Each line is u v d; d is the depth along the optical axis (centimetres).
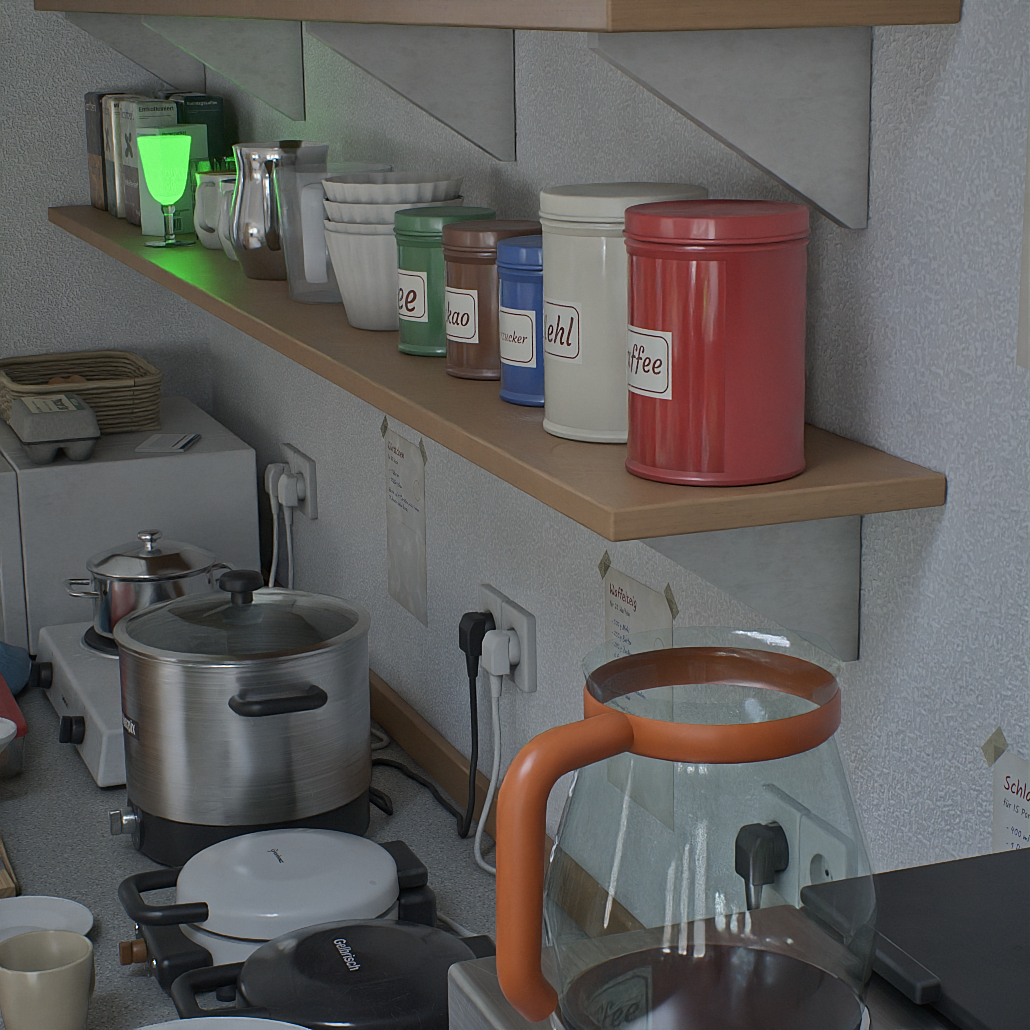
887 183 148.5
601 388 154.6
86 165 334.7
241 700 216.7
